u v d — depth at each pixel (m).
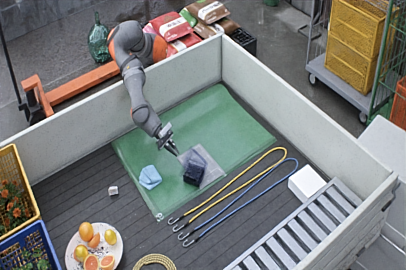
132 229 2.137
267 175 2.356
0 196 2.271
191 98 2.835
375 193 1.826
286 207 2.193
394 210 2.245
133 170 2.424
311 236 2.007
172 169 2.418
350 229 1.754
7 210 2.094
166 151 2.522
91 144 2.535
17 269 1.713
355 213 1.757
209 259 1.998
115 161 2.482
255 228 2.110
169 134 2.376
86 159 2.503
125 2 5.578
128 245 2.070
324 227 2.039
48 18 5.398
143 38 2.514
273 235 1.972
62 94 4.033
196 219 2.166
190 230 2.120
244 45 4.349
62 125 2.351
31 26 5.275
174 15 4.393
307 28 4.871
